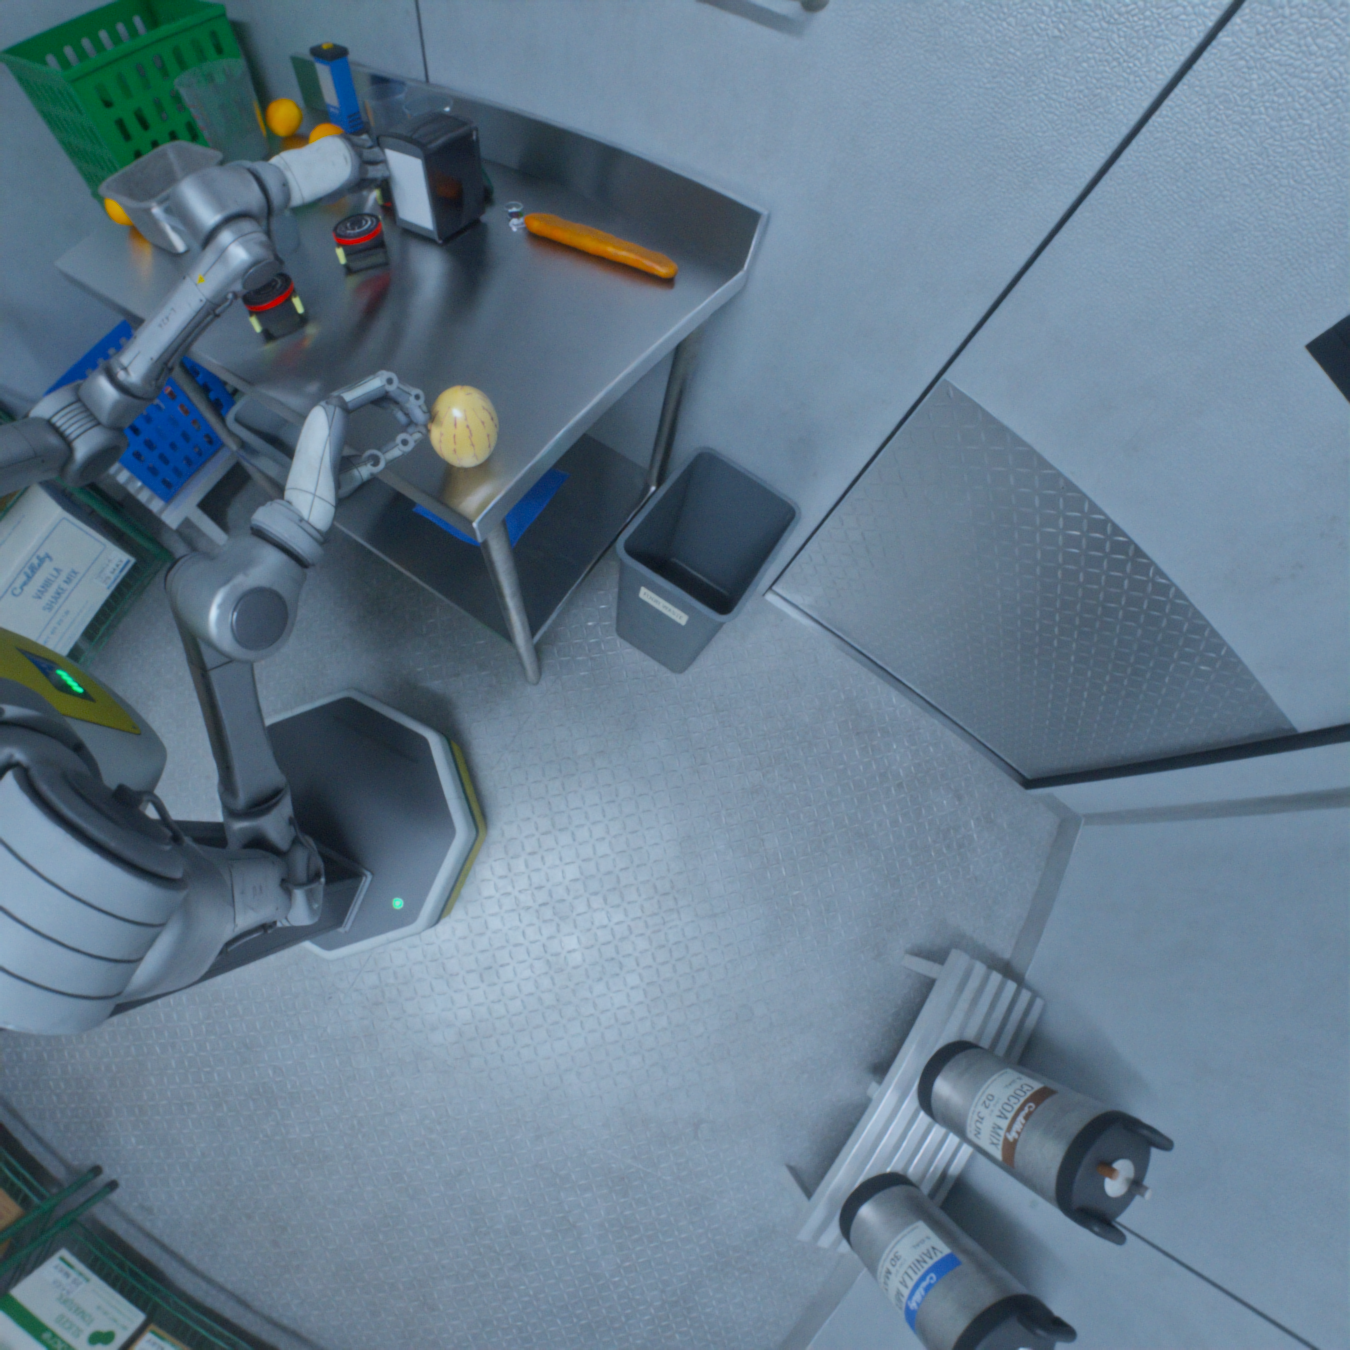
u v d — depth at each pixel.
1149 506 0.674
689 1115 1.187
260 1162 0.944
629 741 1.374
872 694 1.533
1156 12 0.222
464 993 1.163
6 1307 0.454
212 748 0.427
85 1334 0.515
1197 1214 0.569
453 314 0.574
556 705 1.359
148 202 0.429
